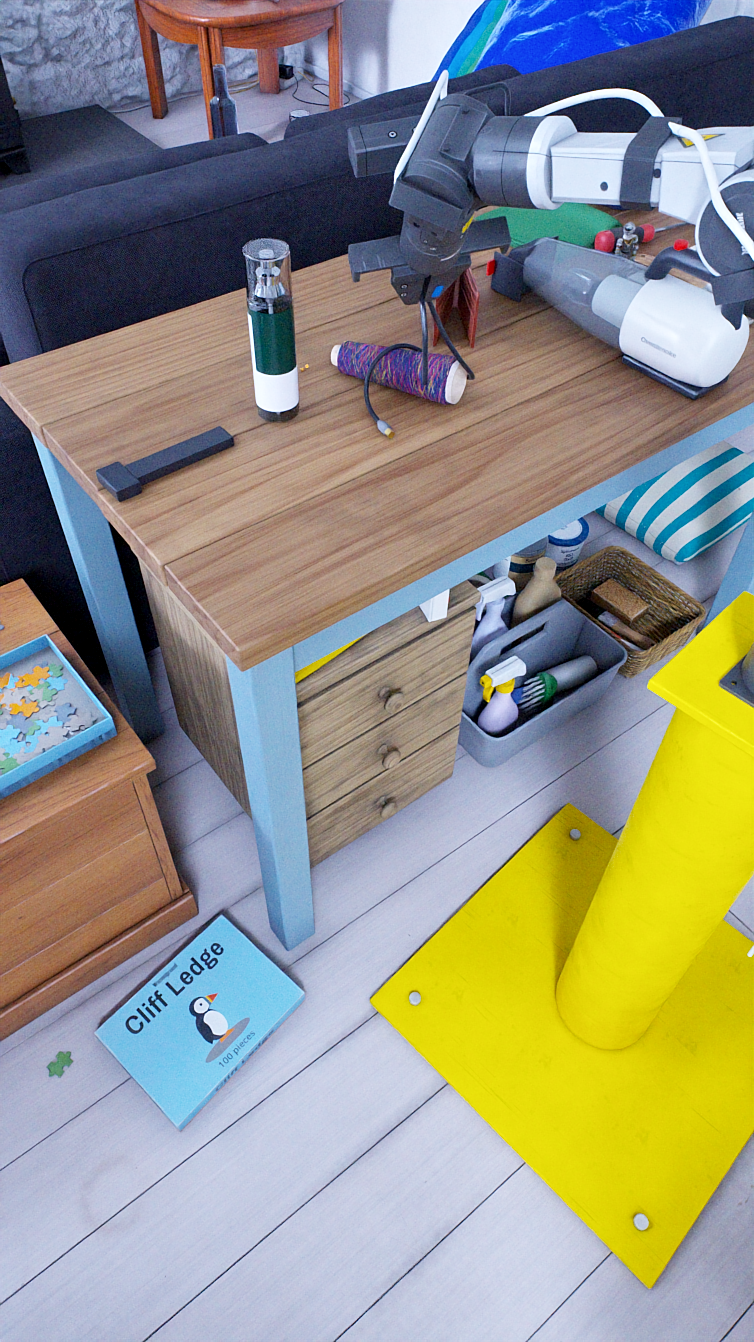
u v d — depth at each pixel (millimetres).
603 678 1725
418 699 1369
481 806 1647
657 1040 1373
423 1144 1287
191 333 1239
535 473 1053
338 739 1296
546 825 1610
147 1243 1207
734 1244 1219
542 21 2048
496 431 1106
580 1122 1298
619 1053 1360
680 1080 1337
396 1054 1364
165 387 1154
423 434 1099
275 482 1035
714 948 1468
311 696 1195
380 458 1067
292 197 1416
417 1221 1227
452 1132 1297
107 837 1228
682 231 1461
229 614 898
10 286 1260
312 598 915
